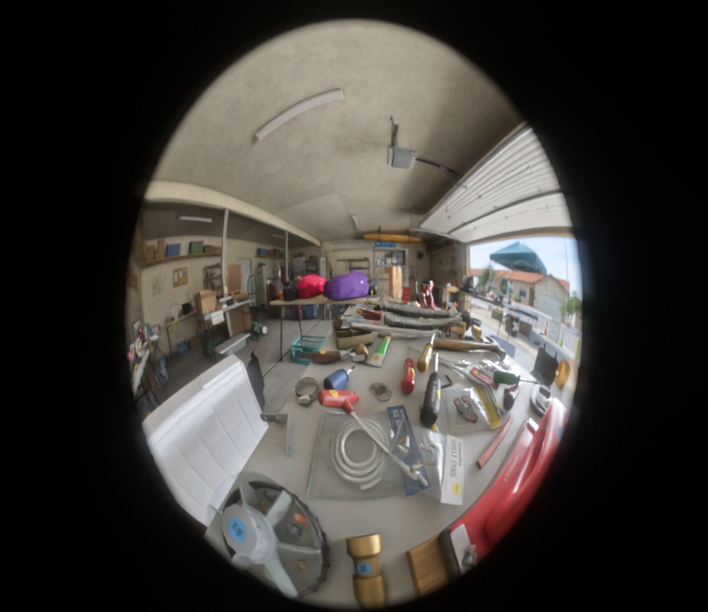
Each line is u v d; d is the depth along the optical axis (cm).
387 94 38.6
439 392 16.8
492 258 255.9
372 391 24.2
